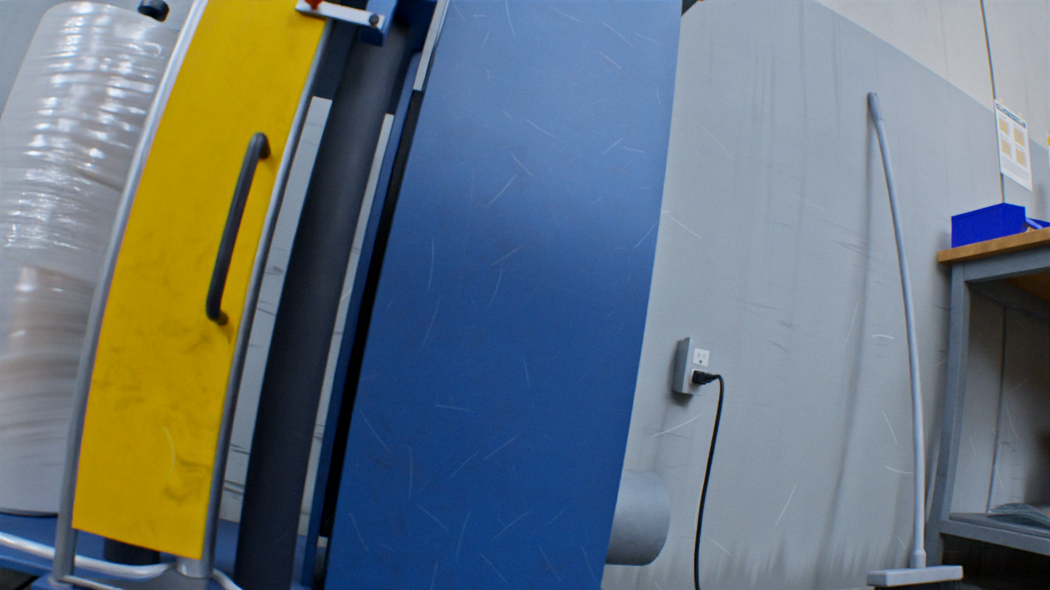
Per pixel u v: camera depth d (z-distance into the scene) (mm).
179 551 416
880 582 970
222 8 470
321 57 564
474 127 638
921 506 1057
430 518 580
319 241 533
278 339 521
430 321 602
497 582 591
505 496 604
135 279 431
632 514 830
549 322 638
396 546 568
